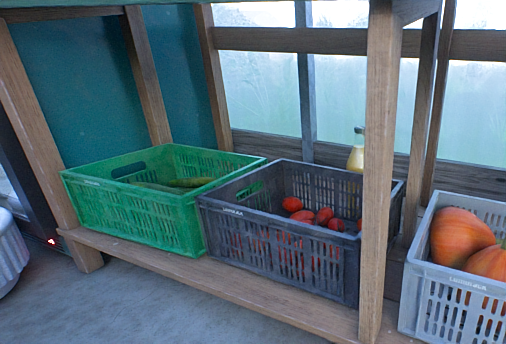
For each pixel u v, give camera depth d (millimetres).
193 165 965
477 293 425
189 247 677
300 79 1116
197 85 1116
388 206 428
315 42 937
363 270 445
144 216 687
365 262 437
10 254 734
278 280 615
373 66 327
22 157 710
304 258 573
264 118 1319
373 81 333
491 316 442
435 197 669
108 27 826
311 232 540
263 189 811
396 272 675
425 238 623
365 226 413
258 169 783
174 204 628
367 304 468
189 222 639
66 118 775
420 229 538
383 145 358
